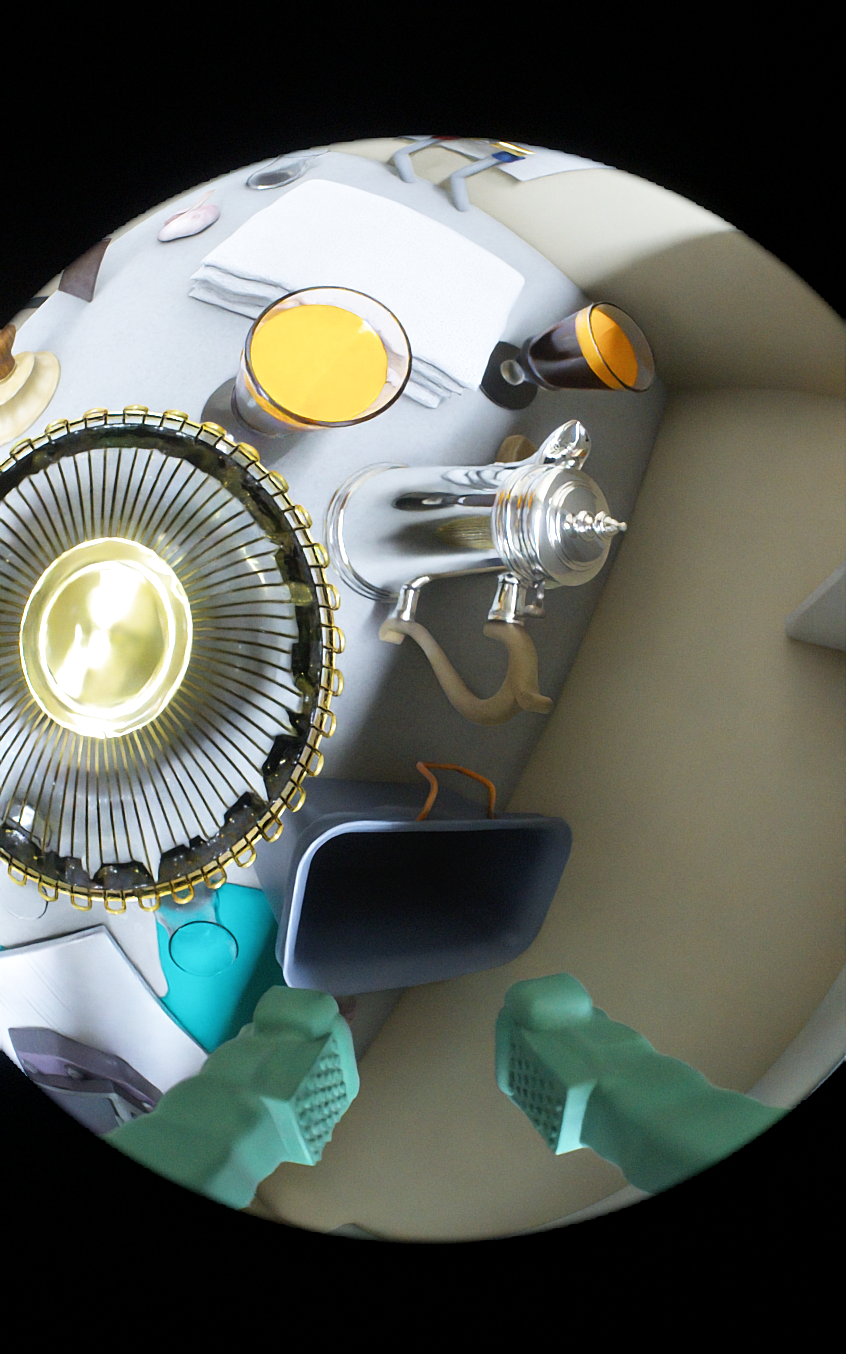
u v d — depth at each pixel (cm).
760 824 33.2
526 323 41.6
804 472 37.8
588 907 42.1
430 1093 42.9
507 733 51.0
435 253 28.0
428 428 39.3
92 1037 30.1
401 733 44.4
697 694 42.2
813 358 30.7
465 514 26.5
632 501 54.7
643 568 51.7
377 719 42.9
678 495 50.9
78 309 19.4
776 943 27.5
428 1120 40.8
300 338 20.5
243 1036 7.9
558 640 52.2
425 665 44.2
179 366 27.3
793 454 39.2
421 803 39.8
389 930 36.0
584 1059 6.5
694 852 36.9
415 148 19.3
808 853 28.8
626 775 44.9
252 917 39.8
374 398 23.5
